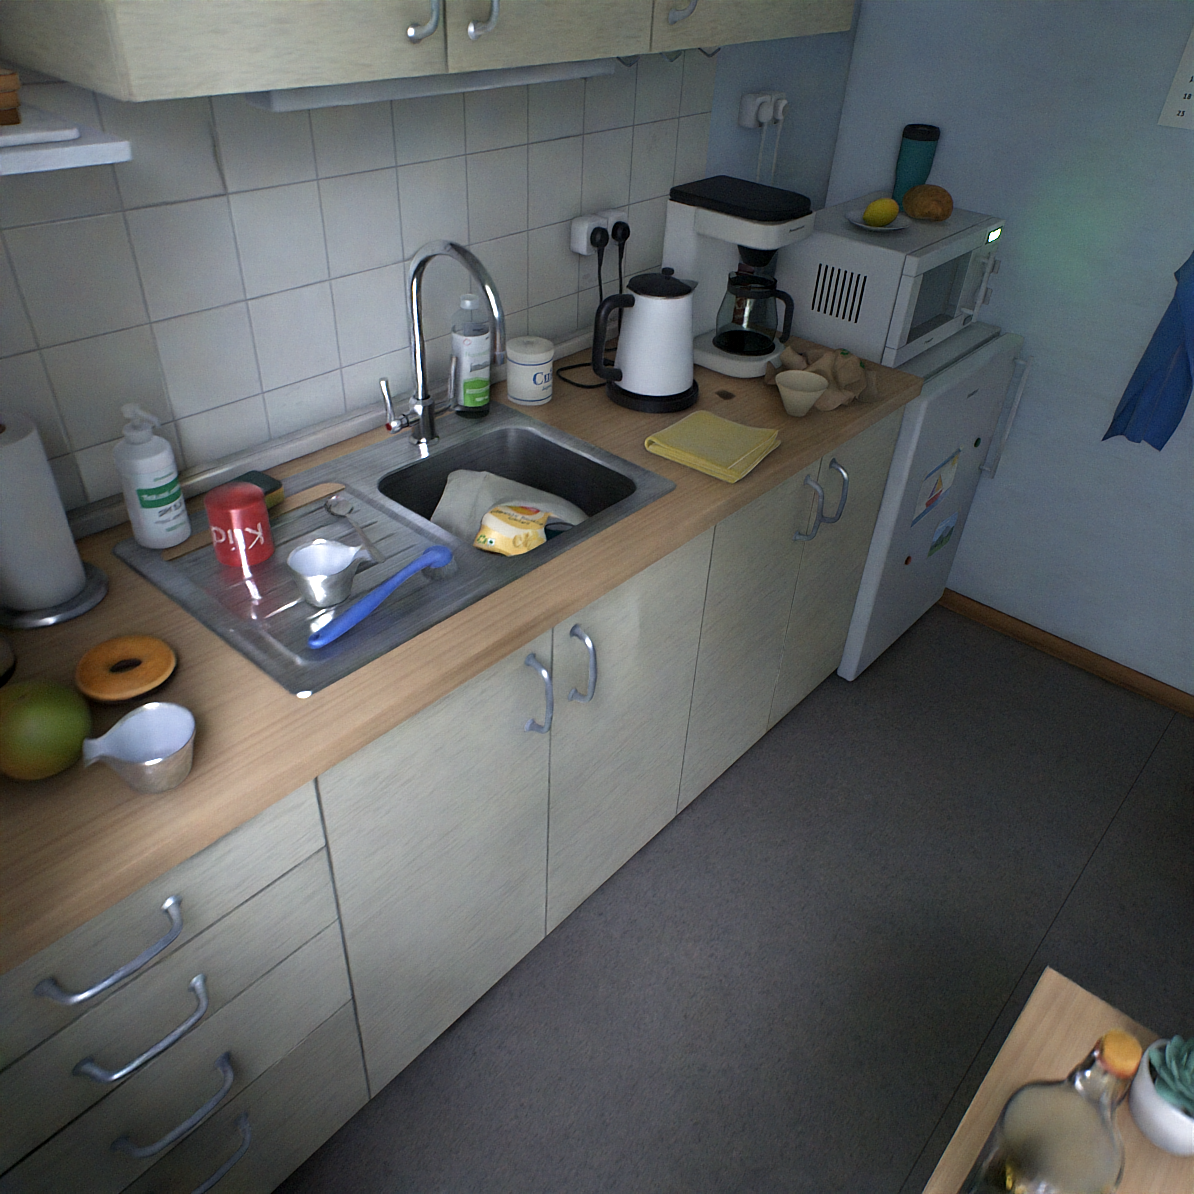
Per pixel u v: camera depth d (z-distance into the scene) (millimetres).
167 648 1157
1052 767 2397
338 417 1684
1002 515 2710
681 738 1912
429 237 1680
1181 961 1973
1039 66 2210
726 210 1823
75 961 975
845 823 2213
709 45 1558
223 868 1078
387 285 1655
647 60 1907
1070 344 2408
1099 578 2606
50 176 1209
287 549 1404
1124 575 2559
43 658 1181
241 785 1033
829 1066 1752
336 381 1657
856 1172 1612
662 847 2128
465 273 1776
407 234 1643
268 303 1500
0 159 895
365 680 1178
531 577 1373
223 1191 1349
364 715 1129
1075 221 2289
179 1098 1190
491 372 1880
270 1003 1249
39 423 1319
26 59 1063
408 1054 1593
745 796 2262
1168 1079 904
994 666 2706
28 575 1206
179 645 1213
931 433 2190
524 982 1850
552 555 1415
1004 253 2420
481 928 1603
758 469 1672
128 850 959
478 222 1750
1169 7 2022
